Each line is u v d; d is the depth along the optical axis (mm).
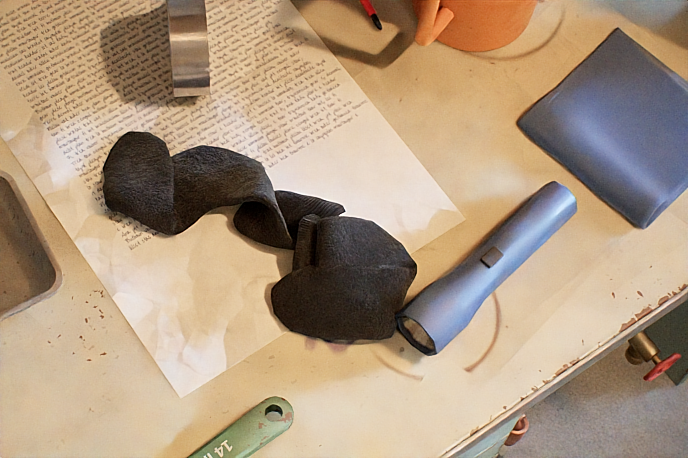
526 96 1378
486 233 1317
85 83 1366
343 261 1262
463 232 1316
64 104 1356
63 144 1338
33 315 1269
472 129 1361
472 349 1269
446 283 1249
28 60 1374
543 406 2176
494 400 1251
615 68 1386
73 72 1371
